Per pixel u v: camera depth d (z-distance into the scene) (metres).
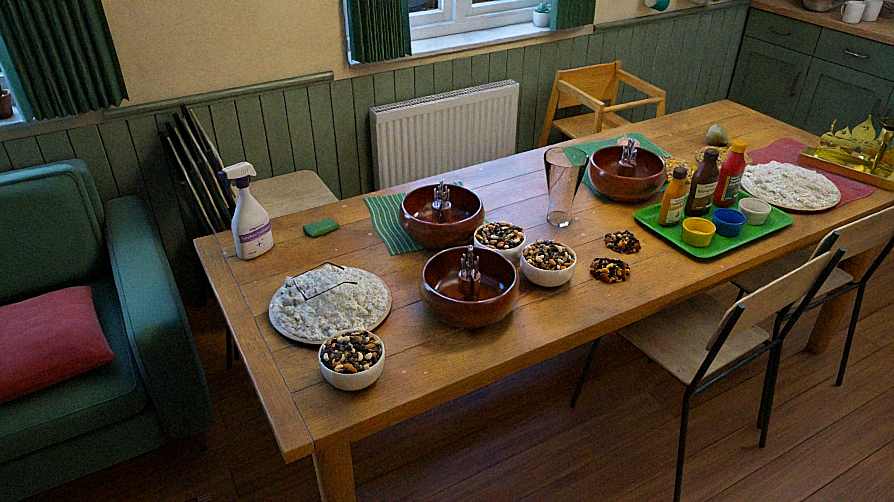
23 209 2.021
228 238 1.853
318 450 1.285
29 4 1.945
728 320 1.571
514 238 1.723
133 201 2.341
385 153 2.799
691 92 3.749
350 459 1.420
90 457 1.893
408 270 1.727
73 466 1.880
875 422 2.269
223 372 2.463
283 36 2.440
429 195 1.928
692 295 1.829
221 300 1.622
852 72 3.234
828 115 3.410
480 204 1.814
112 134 2.306
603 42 3.230
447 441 2.198
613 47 3.278
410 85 2.807
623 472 2.098
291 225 1.911
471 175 2.171
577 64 3.216
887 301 2.823
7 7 1.902
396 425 2.254
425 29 2.862
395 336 1.513
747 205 1.959
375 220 1.931
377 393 1.366
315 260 1.764
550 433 2.227
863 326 2.687
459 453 2.158
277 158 2.668
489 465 2.119
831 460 2.137
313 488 2.046
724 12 3.553
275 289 1.659
